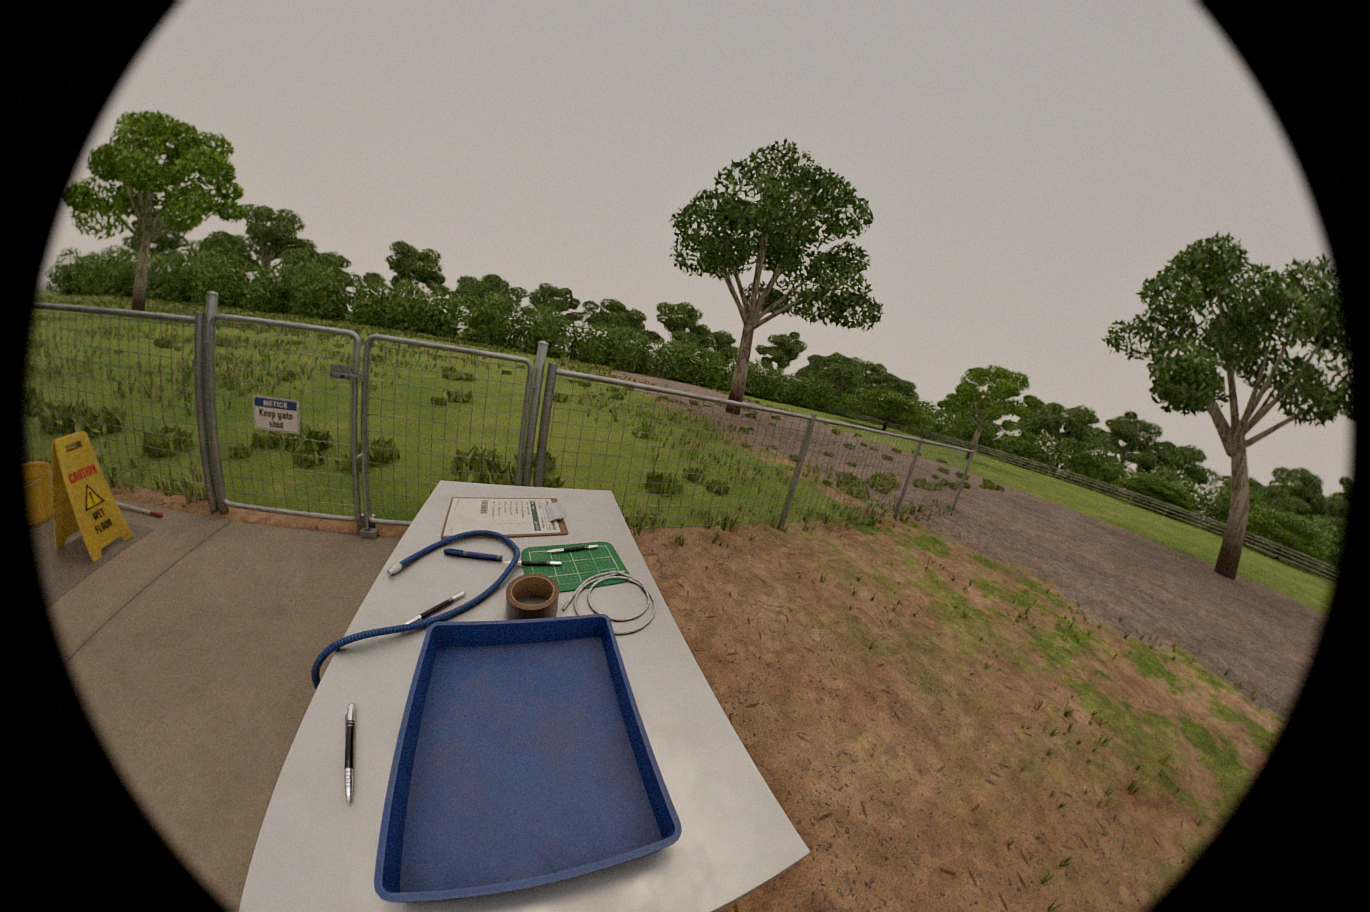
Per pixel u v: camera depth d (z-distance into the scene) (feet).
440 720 1.023
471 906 0.462
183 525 3.053
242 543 3.573
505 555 2.270
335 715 0.835
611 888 0.632
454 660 1.326
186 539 2.892
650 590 2.310
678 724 1.330
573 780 0.970
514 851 0.665
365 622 1.316
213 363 3.353
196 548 2.902
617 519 3.281
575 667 1.514
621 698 1.354
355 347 4.566
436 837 0.615
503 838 0.694
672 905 0.606
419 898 0.381
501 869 0.597
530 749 1.043
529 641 1.578
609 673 1.531
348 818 0.537
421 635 1.394
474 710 1.124
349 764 0.687
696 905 0.613
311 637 2.926
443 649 1.360
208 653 1.875
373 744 0.814
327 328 4.273
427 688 1.126
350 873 0.389
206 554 2.948
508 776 0.910
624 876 0.677
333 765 0.665
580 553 2.542
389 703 0.999
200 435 3.423
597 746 1.136
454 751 0.926
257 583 3.134
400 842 0.540
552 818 0.811
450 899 0.455
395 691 1.061
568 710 1.269
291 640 2.729
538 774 0.955
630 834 0.818
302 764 0.603
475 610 1.689
